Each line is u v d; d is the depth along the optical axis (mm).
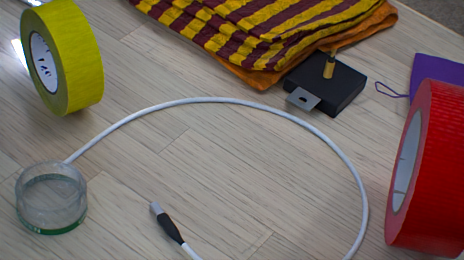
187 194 643
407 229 562
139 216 622
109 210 623
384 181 677
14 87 704
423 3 2206
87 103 659
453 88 578
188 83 732
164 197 638
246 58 731
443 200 544
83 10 789
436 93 566
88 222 612
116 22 781
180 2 777
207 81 737
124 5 801
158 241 608
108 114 694
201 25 763
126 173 651
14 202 616
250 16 762
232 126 701
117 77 727
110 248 598
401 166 644
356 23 779
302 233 629
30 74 699
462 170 540
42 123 678
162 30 780
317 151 692
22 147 657
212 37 754
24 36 678
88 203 625
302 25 744
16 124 673
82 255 591
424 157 542
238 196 648
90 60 633
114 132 680
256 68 724
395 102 747
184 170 660
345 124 719
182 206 634
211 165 667
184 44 769
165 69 742
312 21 750
